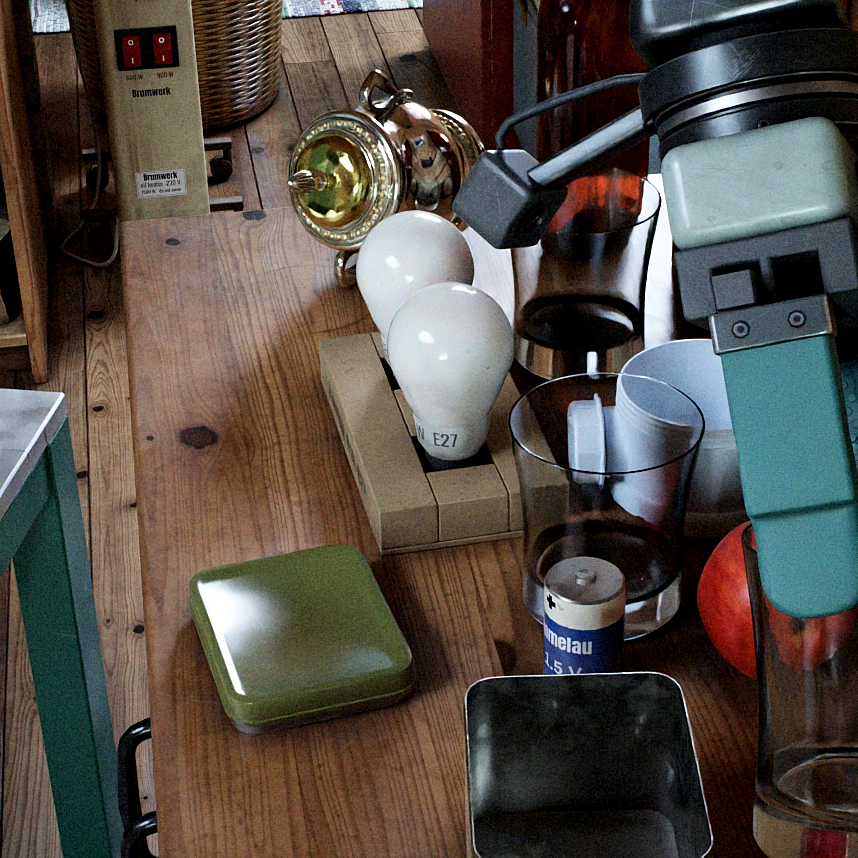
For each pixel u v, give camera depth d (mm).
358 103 3453
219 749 805
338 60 3630
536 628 869
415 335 893
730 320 520
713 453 900
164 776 792
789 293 553
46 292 2833
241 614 855
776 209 527
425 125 1120
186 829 766
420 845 756
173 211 2828
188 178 2805
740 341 519
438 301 896
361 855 752
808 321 513
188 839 761
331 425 1019
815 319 513
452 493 916
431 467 945
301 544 928
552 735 742
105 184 3160
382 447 951
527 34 2891
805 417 514
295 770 793
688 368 974
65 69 3620
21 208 2507
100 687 1358
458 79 3300
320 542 929
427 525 914
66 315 2807
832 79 553
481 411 917
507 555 917
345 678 814
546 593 799
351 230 1109
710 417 988
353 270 1147
